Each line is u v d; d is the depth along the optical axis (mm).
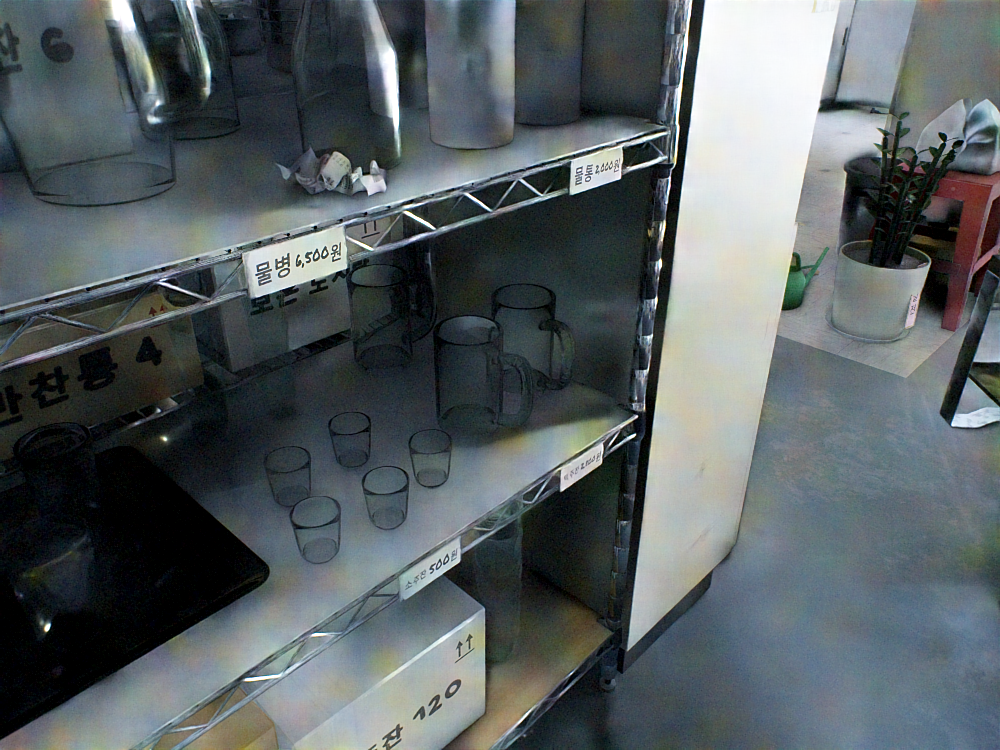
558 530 1326
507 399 1081
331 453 967
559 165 759
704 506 1343
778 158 1091
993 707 1319
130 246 535
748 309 1194
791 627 1456
